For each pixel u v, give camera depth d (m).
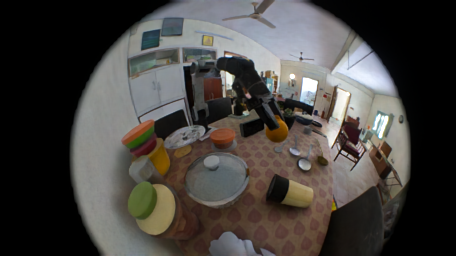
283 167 0.381
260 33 1.184
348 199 0.774
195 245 0.168
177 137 0.335
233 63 0.182
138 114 0.936
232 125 0.697
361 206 0.098
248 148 0.481
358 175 1.041
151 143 0.251
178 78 1.190
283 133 0.240
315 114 4.102
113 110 0.163
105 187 0.062
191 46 0.890
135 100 0.763
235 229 0.214
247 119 0.793
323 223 0.186
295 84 4.026
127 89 0.451
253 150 0.468
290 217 0.228
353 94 1.901
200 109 0.491
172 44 0.604
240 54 1.813
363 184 0.846
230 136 0.348
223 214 0.247
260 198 0.285
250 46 1.800
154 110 1.159
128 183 0.192
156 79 0.875
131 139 0.170
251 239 0.191
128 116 0.455
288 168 0.376
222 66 0.214
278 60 3.321
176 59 0.946
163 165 0.318
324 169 0.358
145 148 0.230
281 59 3.349
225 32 1.019
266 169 0.376
